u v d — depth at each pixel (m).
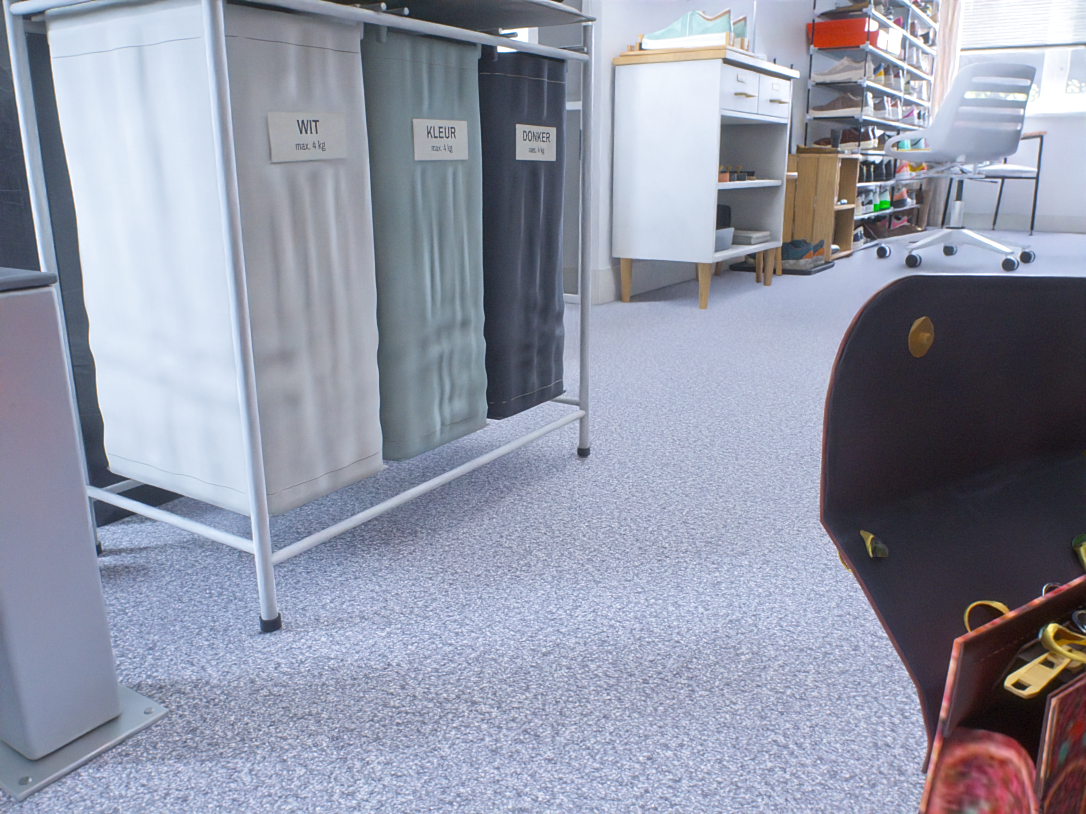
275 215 0.817
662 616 0.890
